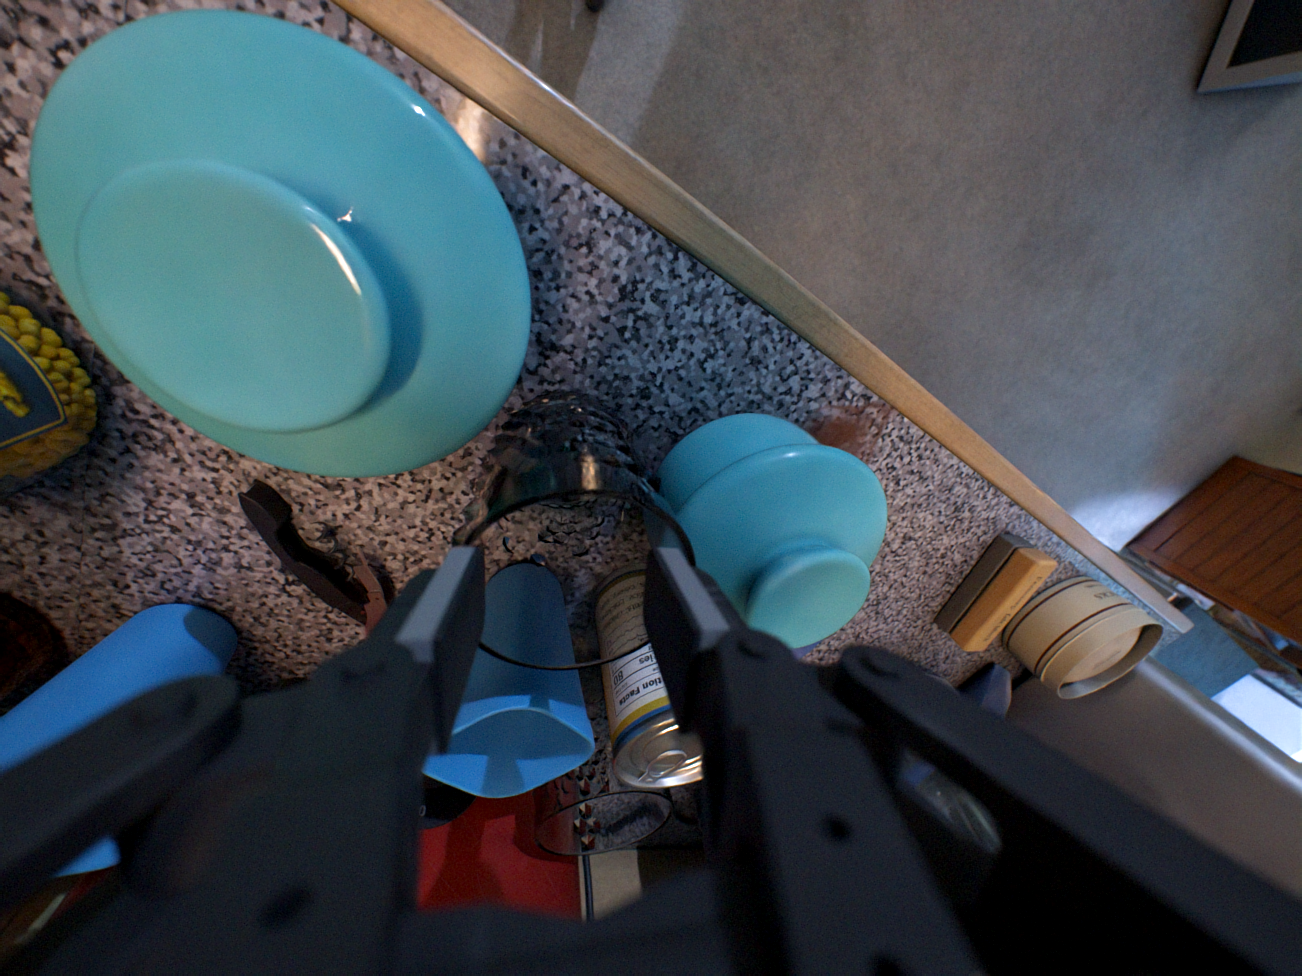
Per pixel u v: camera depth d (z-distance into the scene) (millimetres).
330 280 83
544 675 177
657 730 187
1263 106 1121
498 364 123
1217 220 1280
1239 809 318
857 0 842
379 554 227
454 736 187
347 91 87
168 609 209
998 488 305
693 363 208
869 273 1144
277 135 85
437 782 228
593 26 787
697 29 819
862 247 1104
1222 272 1389
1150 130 1094
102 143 82
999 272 1219
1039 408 1531
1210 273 1381
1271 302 1510
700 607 76
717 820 56
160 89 80
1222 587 1860
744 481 164
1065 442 1657
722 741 62
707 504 167
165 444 178
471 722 155
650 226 176
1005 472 295
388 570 233
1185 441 1829
